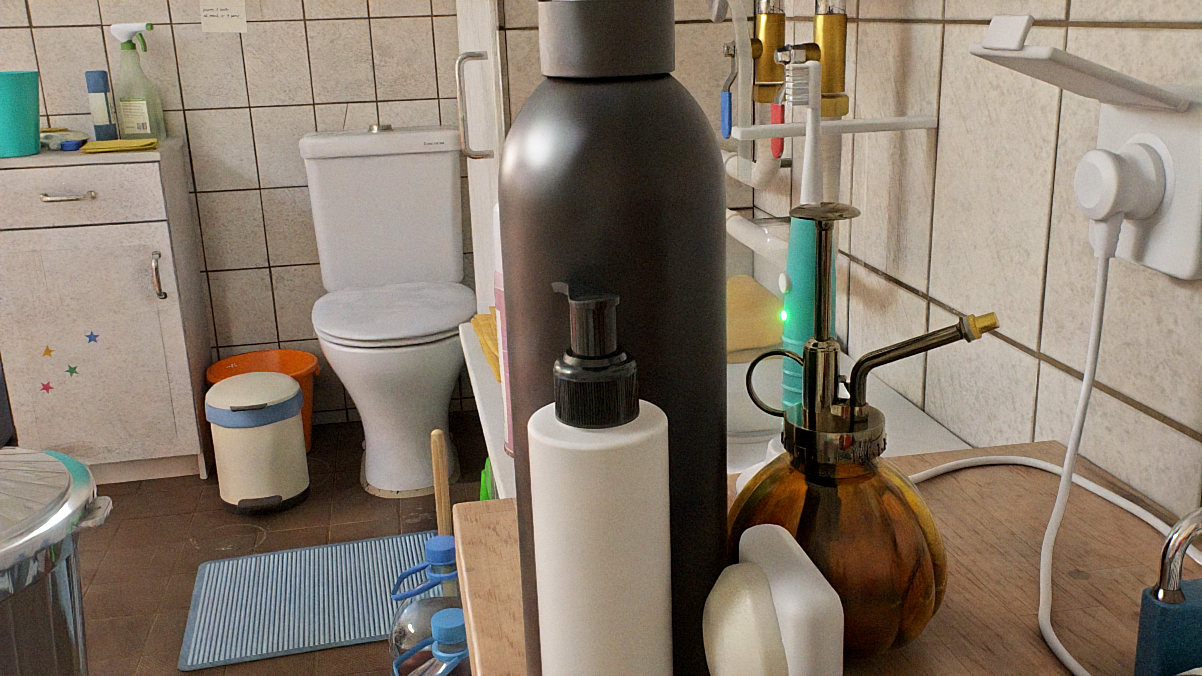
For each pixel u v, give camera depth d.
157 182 2.596
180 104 2.864
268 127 2.916
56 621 1.500
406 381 2.490
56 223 2.582
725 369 0.436
